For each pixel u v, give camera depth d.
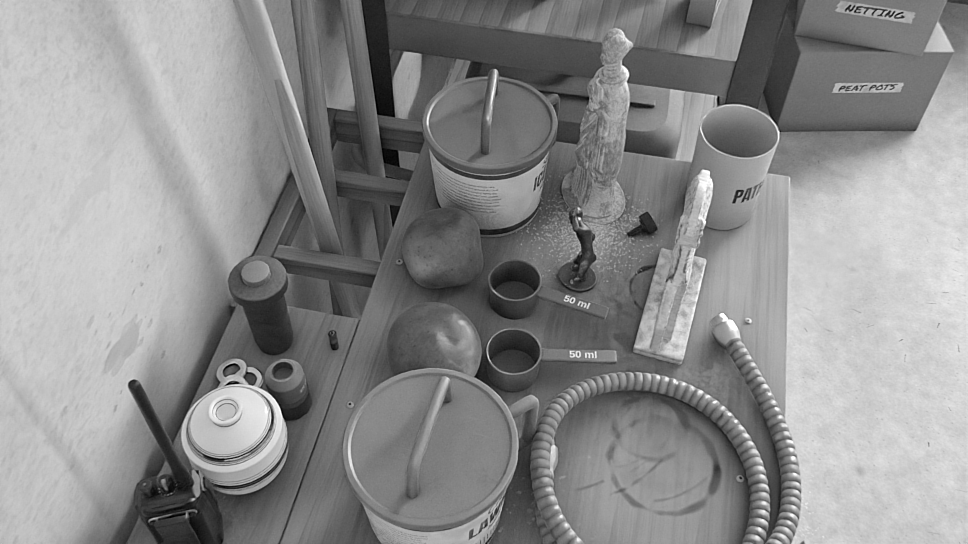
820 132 2.410
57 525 0.758
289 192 1.124
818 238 2.193
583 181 1.057
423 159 1.132
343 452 0.759
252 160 1.029
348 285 1.141
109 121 0.735
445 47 1.146
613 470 0.884
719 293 1.012
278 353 0.958
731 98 1.114
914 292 2.098
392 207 1.390
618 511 0.859
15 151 0.628
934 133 2.412
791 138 2.396
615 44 0.913
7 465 0.678
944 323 2.047
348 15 1.055
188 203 0.893
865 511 1.779
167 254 0.868
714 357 0.962
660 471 0.884
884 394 1.937
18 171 0.635
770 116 2.438
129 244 0.797
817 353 1.997
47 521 0.742
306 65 1.003
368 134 1.180
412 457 0.718
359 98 1.140
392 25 1.137
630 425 0.913
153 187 0.821
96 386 0.782
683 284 0.892
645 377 0.924
